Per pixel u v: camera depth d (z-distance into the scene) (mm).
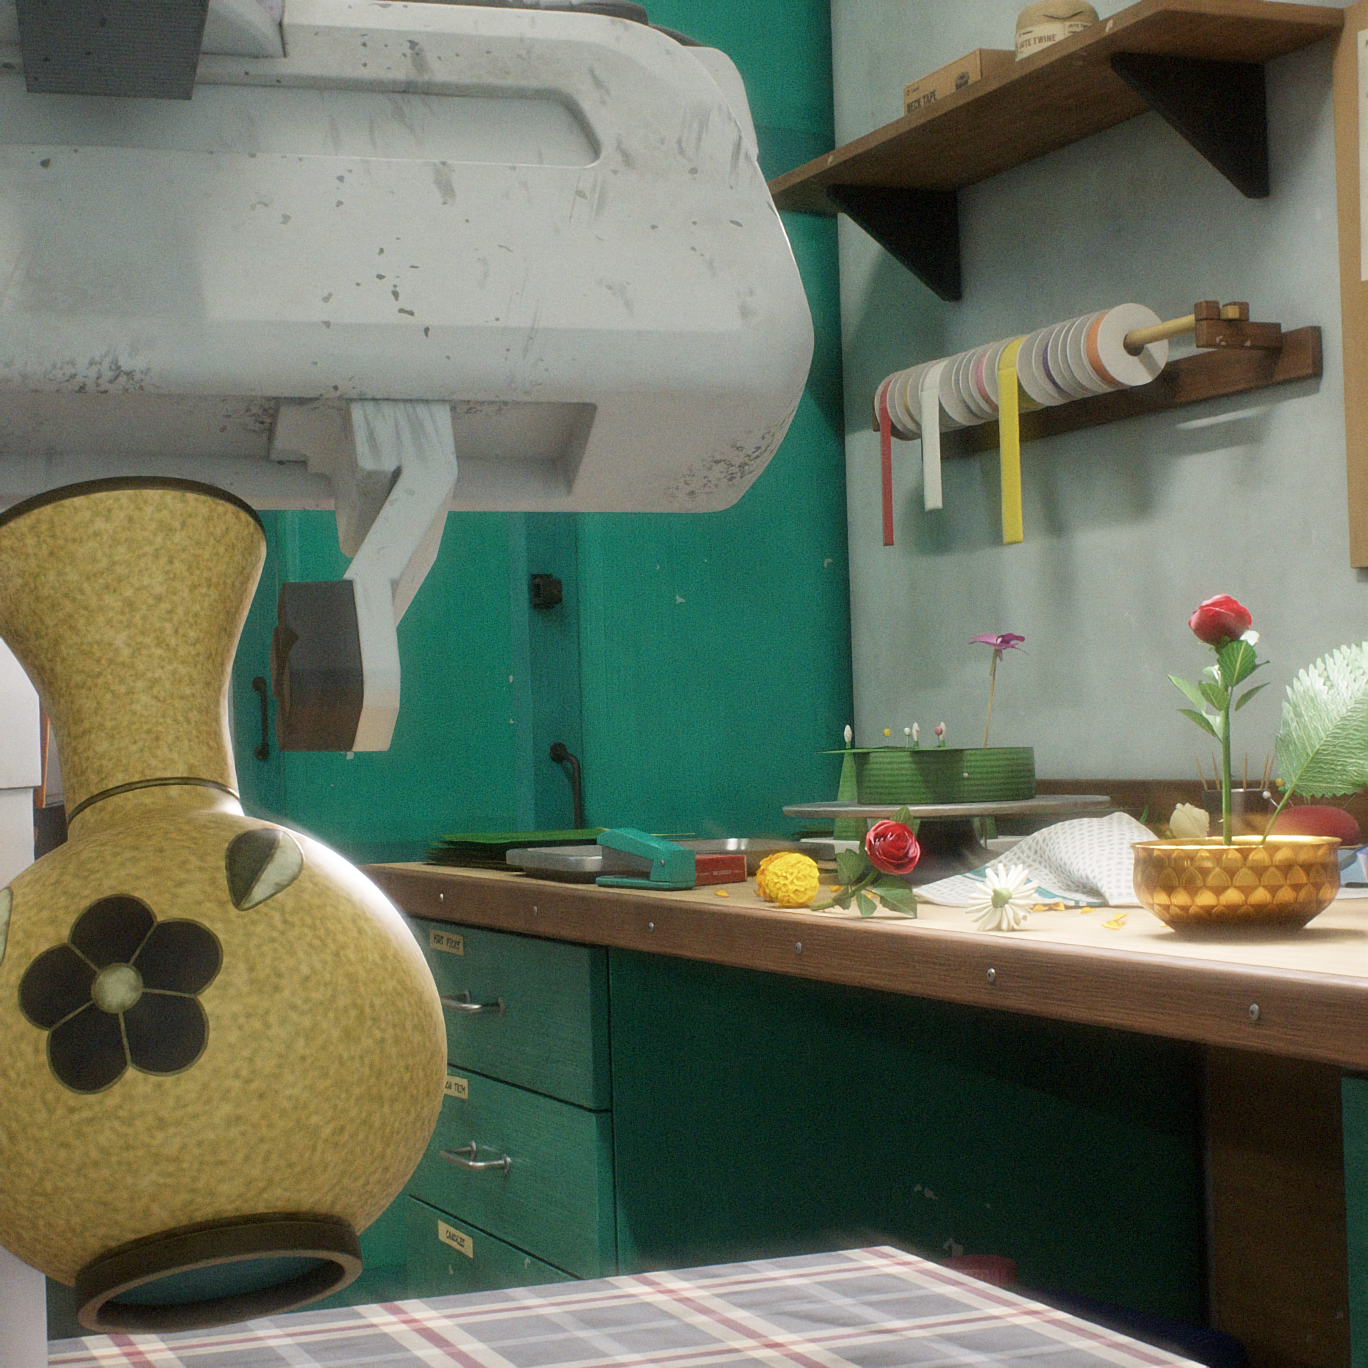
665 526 3116
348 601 345
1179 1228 2556
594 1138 2320
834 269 3292
